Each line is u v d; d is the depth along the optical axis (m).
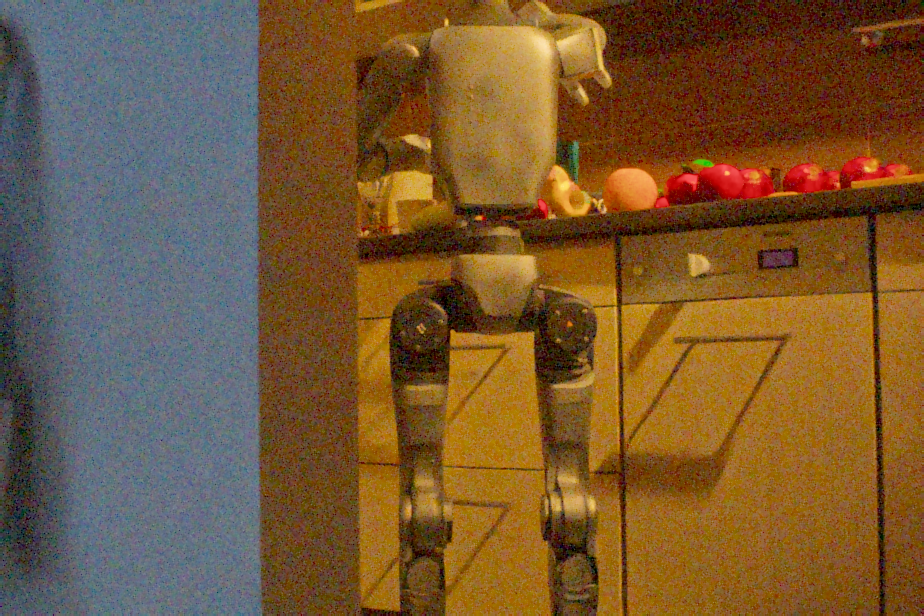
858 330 1.906
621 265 2.154
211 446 0.837
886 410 1.875
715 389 2.041
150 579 0.869
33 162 0.971
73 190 0.938
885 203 1.869
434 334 1.900
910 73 2.468
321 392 0.862
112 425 0.900
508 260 1.898
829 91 2.566
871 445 1.886
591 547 1.899
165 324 0.870
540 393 1.962
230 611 0.821
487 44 1.901
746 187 2.169
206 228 0.849
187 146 0.864
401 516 1.877
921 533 1.835
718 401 2.037
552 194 2.220
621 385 2.167
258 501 0.809
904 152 2.469
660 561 2.086
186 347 0.856
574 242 2.211
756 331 2.004
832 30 2.567
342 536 0.873
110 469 0.899
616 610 2.131
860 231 1.910
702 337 2.012
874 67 2.512
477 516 2.309
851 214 1.931
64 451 0.932
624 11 2.860
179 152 0.869
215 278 0.841
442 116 1.895
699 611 2.040
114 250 0.906
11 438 0.973
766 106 2.646
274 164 0.835
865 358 1.897
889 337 1.877
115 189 0.909
